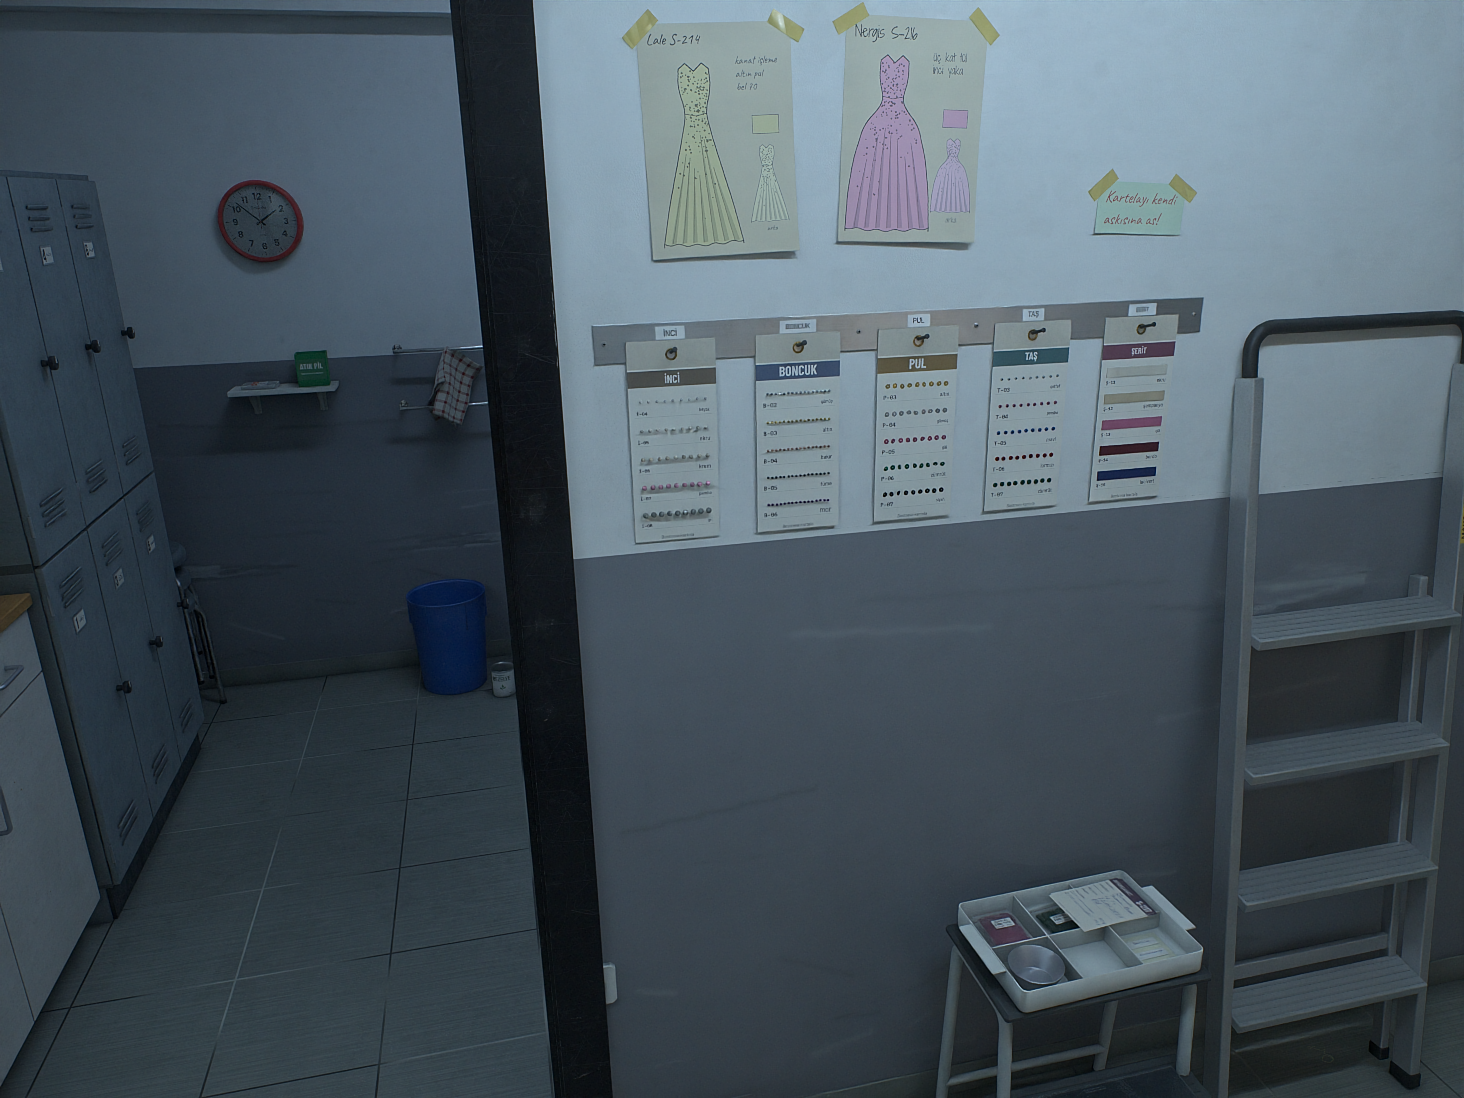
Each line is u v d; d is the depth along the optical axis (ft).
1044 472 5.564
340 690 12.660
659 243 4.735
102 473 8.999
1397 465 6.127
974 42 4.799
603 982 5.876
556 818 5.482
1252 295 5.550
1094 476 5.643
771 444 5.154
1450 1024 7.307
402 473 12.525
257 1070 7.126
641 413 4.955
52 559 7.879
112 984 7.941
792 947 6.176
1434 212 5.655
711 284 4.861
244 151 11.100
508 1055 7.210
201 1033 7.454
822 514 5.335
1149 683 6.193
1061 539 5.740
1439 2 5.282
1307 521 6.098
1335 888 6.229
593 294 4.749
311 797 10.392
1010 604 5.792
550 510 4.963
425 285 11.935
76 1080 7.072
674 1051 6.209
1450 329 5.917
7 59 10.371
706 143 4.659
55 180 8.631
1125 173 5.170
